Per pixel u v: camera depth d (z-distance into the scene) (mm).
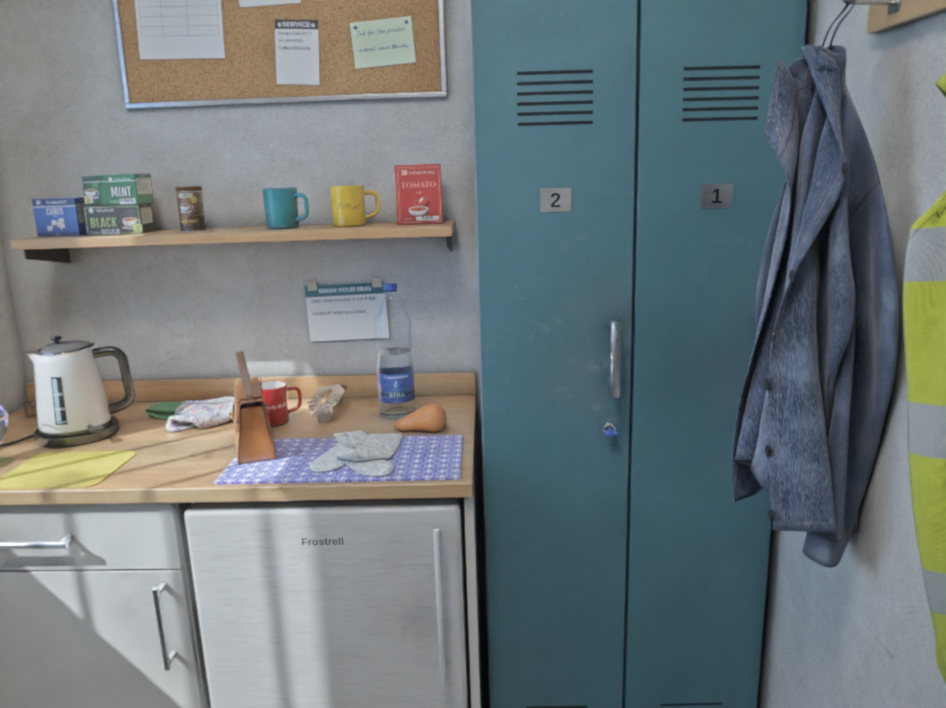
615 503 1570
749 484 1304
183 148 1876
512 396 1516
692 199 1418
